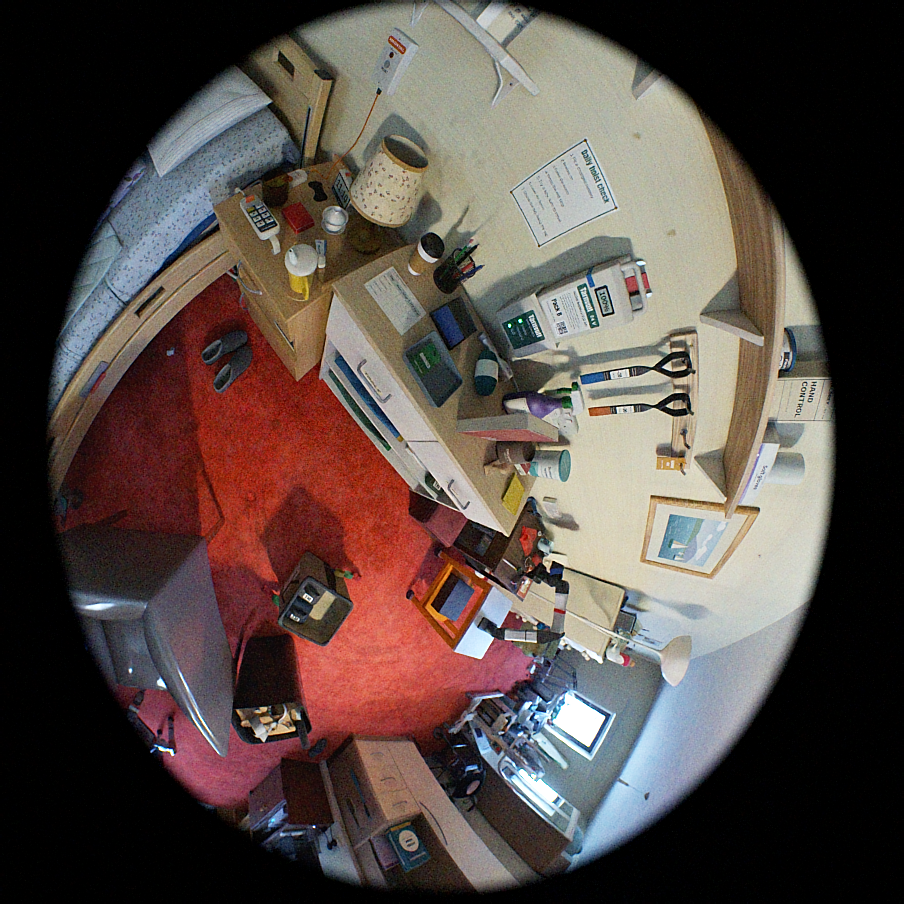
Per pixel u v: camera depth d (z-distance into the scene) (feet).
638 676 6.548
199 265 1.235
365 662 4.019
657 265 0.811
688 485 1.490
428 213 1.584
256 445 2.951
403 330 1.596
